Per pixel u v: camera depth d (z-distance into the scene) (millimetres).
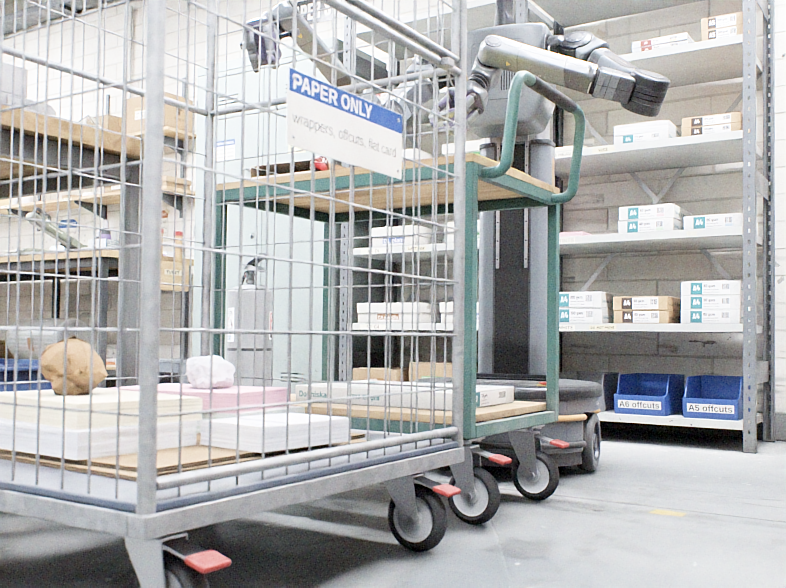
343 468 1302
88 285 5744
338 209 2440
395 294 4347
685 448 3123
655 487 2288
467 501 1797
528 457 2075
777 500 2122
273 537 1668
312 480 1232
